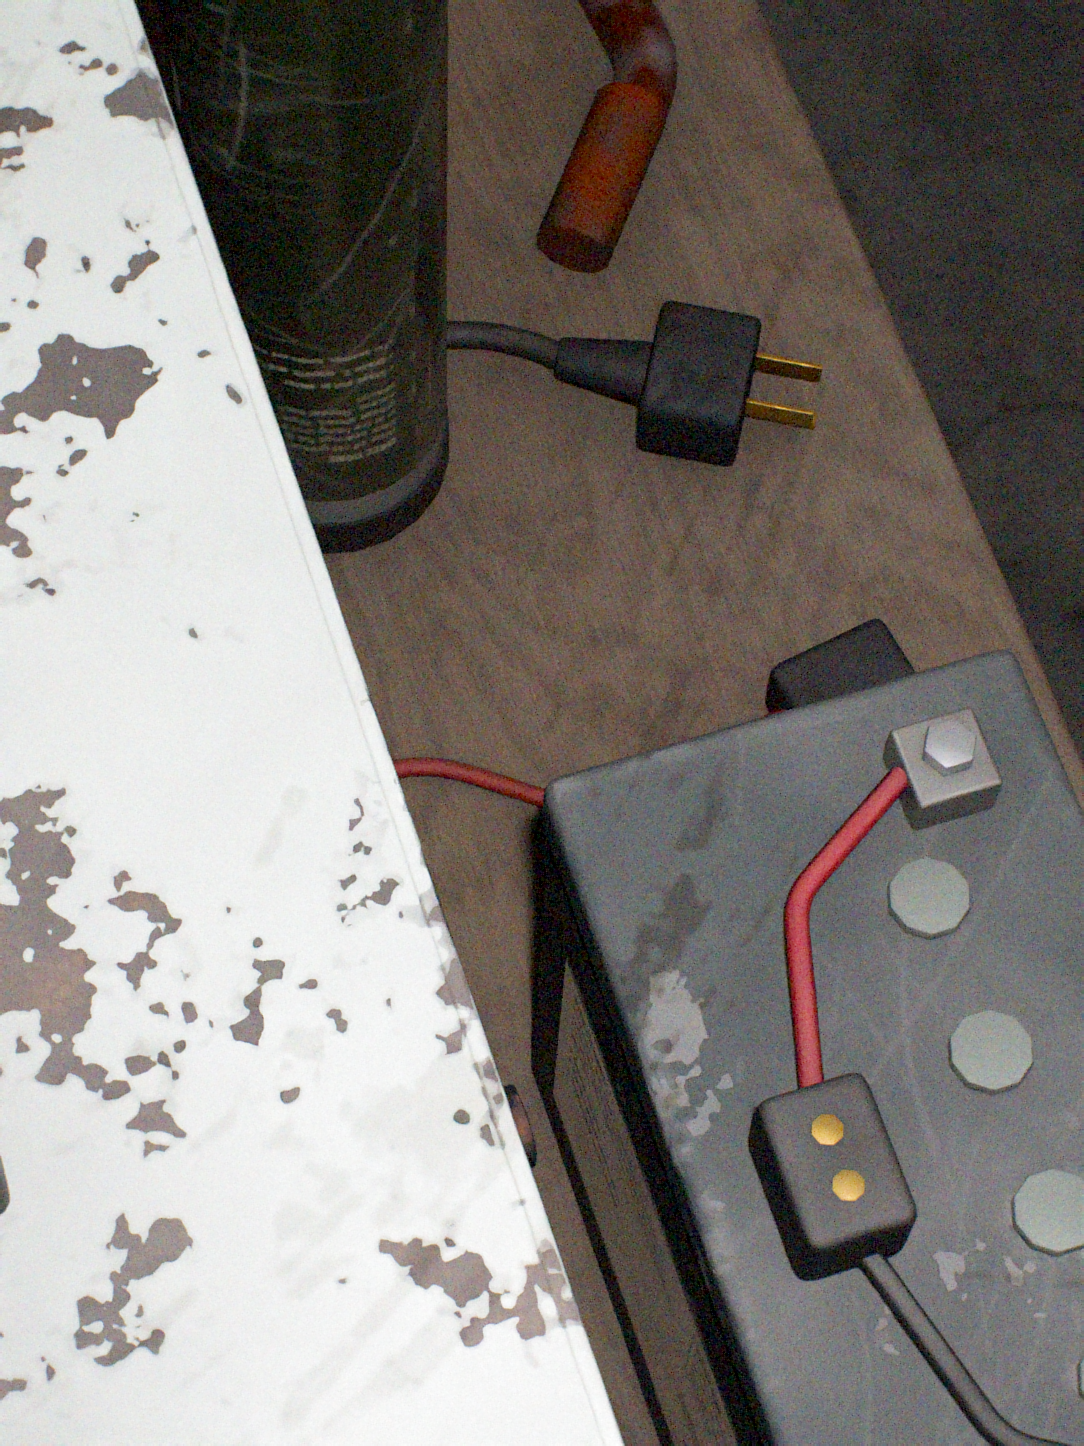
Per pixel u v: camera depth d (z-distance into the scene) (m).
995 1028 0.598
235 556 0.467
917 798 0.607
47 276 0.484
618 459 0.821
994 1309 0.581
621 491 0.817
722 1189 0.588
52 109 0.496
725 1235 0.585
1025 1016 0.603
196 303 0.483
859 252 0.847
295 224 0.679
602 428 0.824
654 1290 0.663
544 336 0.819
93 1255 0.426
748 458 0.822
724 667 0.799
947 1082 0.597
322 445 0.760
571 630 0.802
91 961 0.442
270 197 0.672
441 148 0.690
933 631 0.804
